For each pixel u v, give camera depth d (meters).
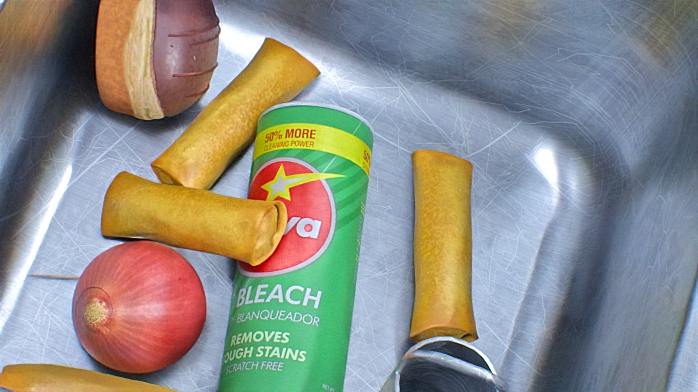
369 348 1.034
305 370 0.953
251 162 1.065
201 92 1.027
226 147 1.035
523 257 1.073
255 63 1.059
